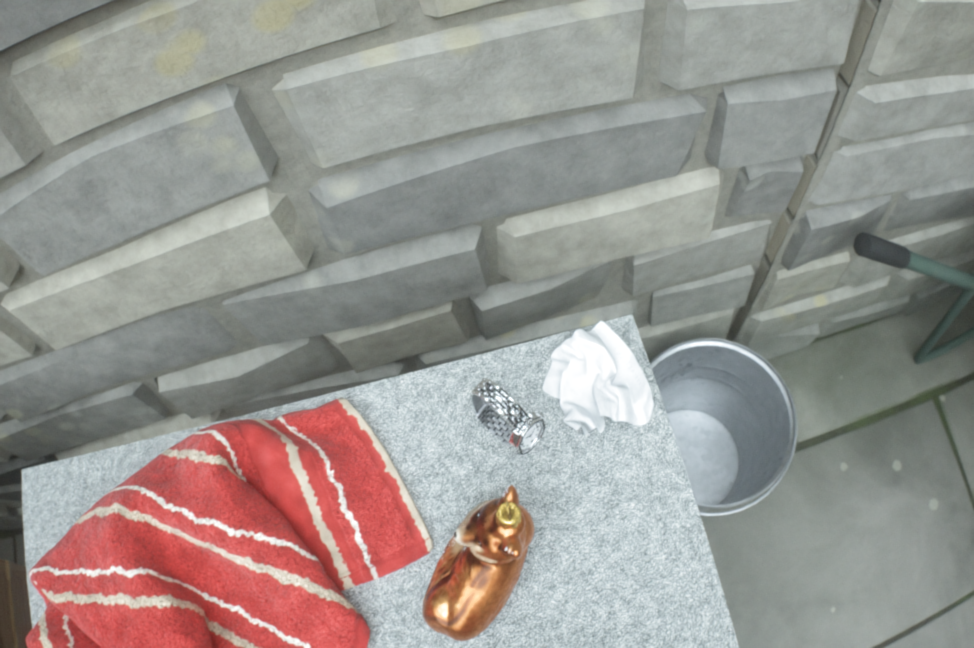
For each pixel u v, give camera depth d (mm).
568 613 397
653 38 577
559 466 437
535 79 569
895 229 992
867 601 1118
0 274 580
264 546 387
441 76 540
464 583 376
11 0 338
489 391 387
